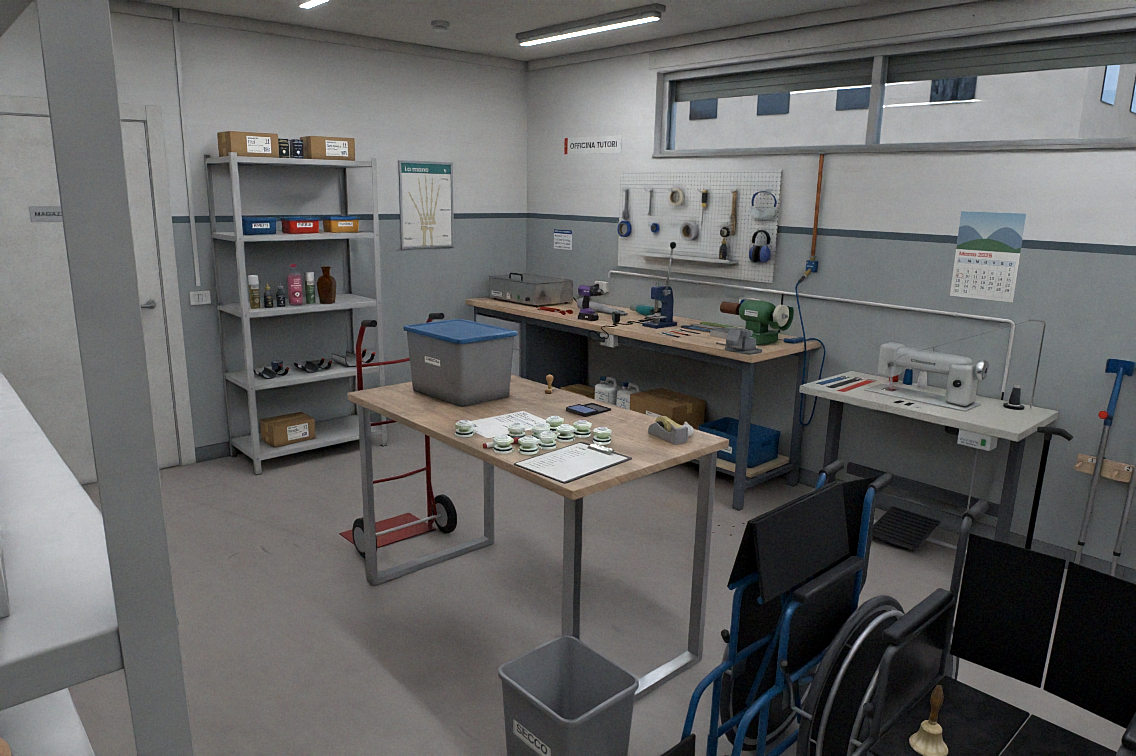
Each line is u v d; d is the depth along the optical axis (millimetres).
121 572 478
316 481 4577
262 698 2619
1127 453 3388
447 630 3053
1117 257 3310
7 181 3922
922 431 4075
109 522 468
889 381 4057
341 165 4648
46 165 4023
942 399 3699
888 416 4205
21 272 4038
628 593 3362
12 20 624
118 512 470
